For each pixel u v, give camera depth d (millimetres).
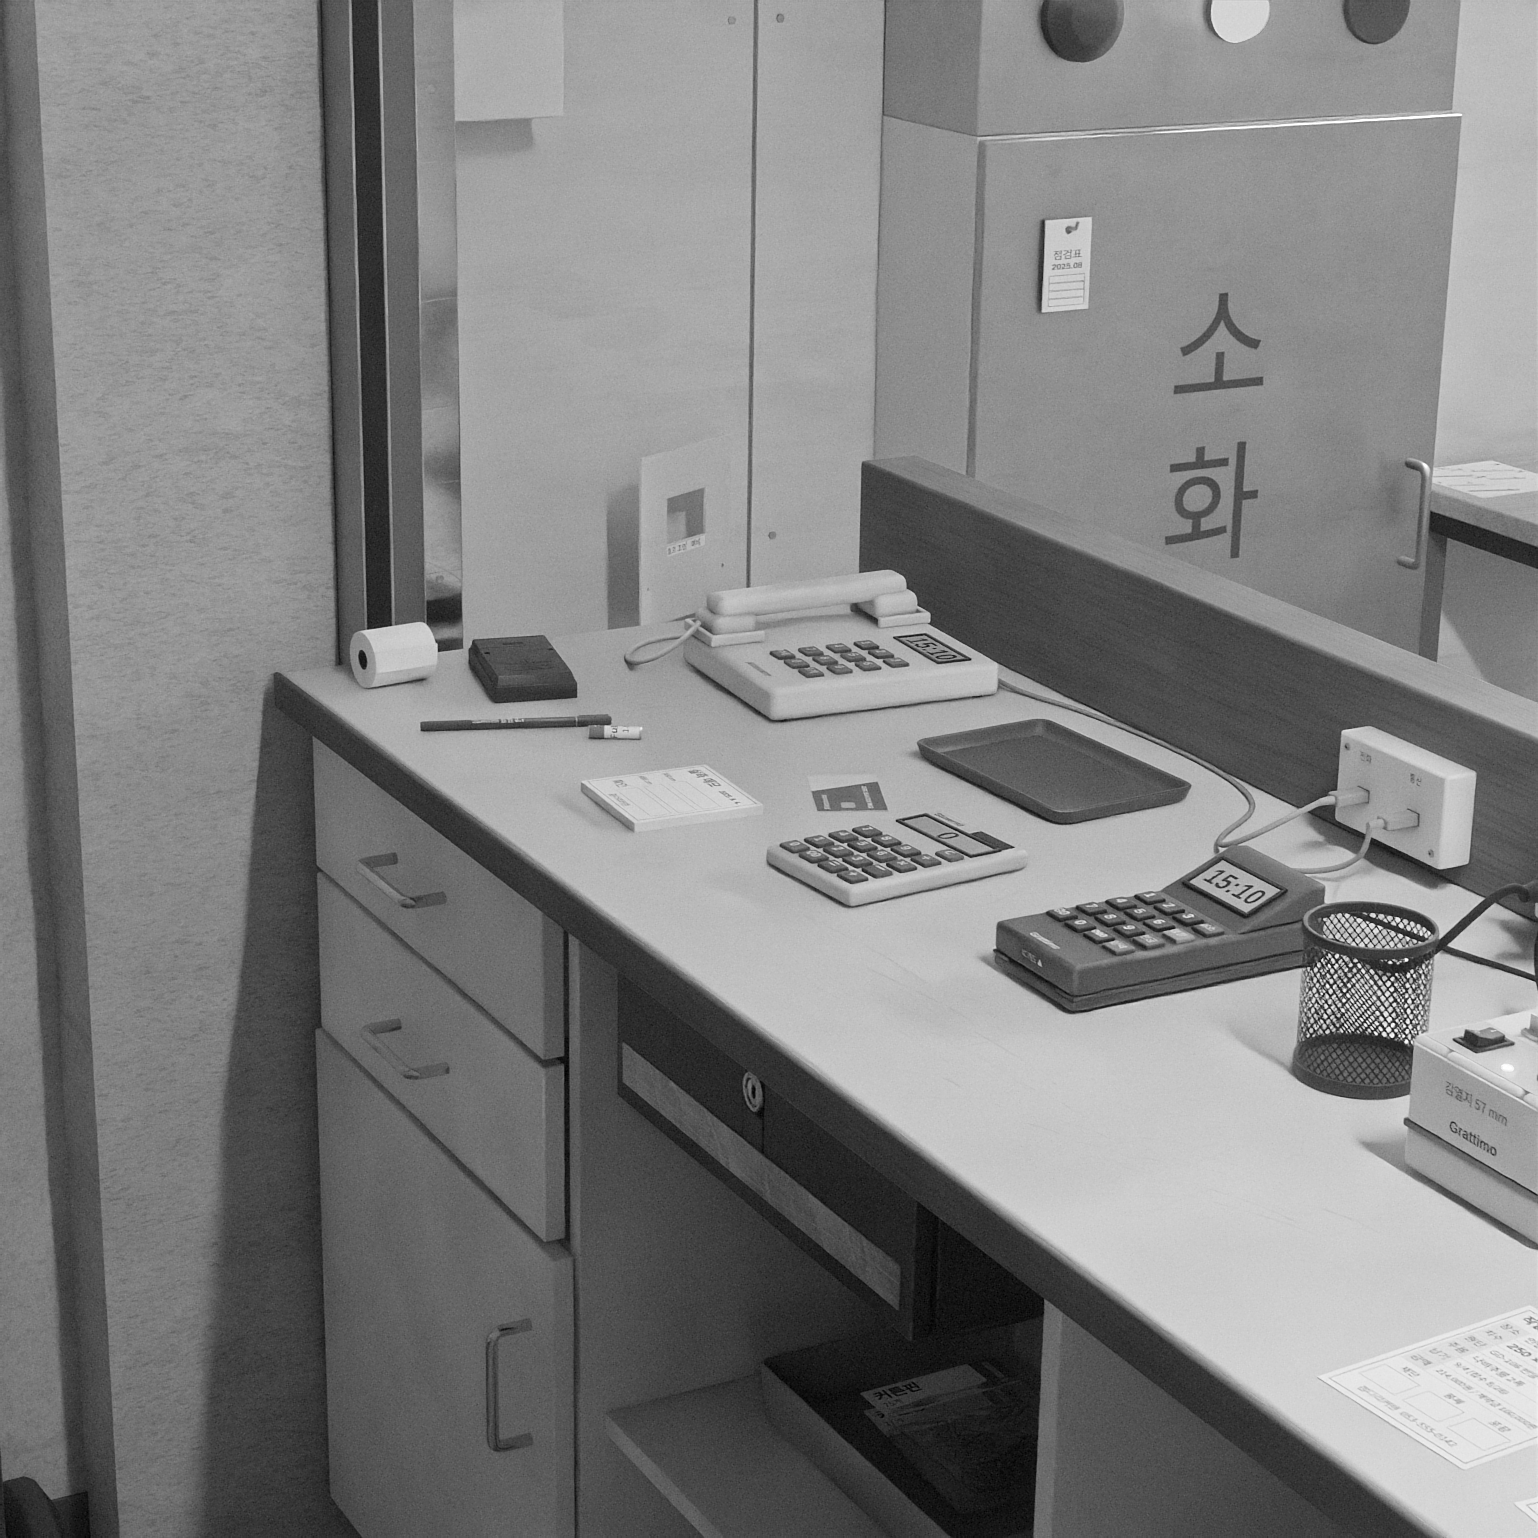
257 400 2701
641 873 2305
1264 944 2127
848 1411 2501
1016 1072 1983
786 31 3544
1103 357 3599
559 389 3535
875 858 2291
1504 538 3939
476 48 3261
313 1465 3028
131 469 2665
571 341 3526
